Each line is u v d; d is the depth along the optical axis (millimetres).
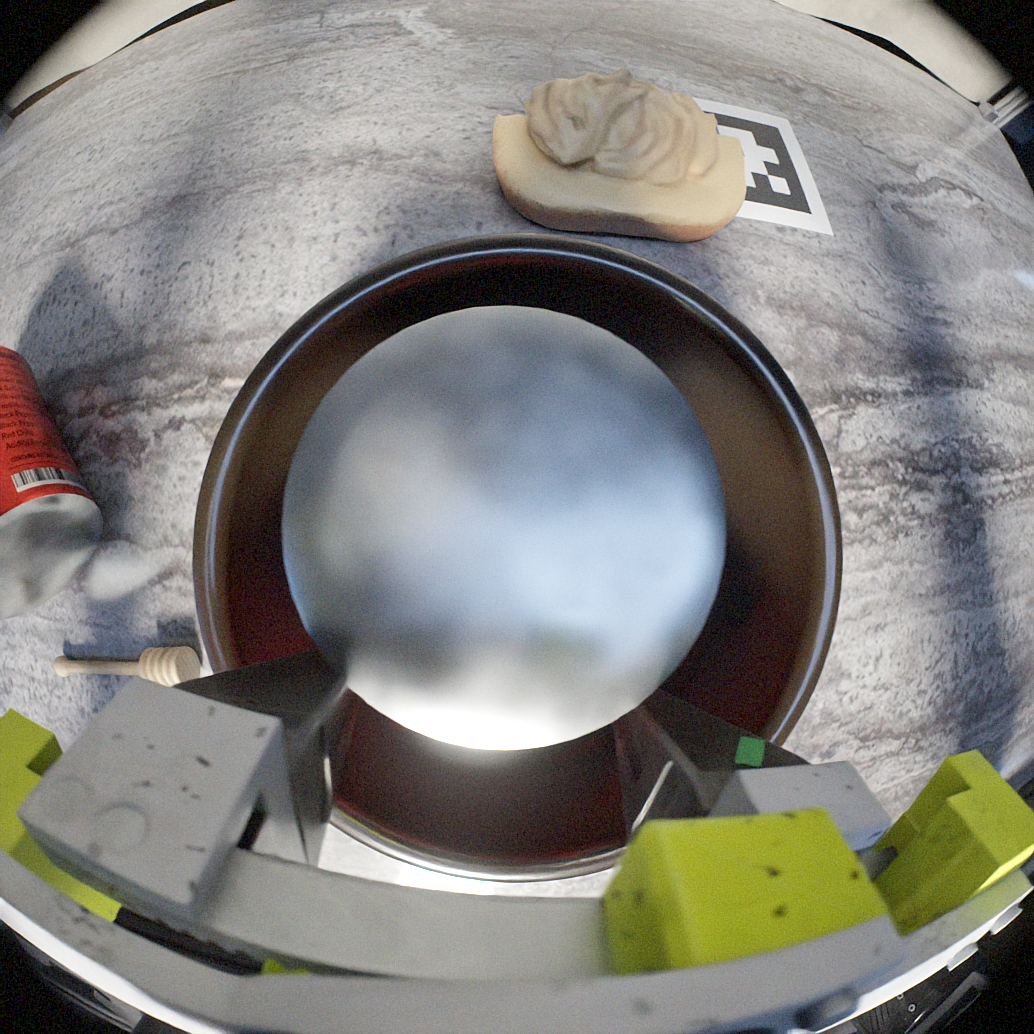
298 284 197
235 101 195
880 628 208
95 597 189
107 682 188
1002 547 215
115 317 191
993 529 214
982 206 223
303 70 198
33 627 185
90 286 190
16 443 129
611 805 148
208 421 194
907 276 214
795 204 210
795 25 218
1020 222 228
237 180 195
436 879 195
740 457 167
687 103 152
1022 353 220
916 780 209
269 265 196
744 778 55
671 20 211
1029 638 217
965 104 231
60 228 188
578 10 207
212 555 122
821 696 206
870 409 210
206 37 194
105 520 190
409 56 201
